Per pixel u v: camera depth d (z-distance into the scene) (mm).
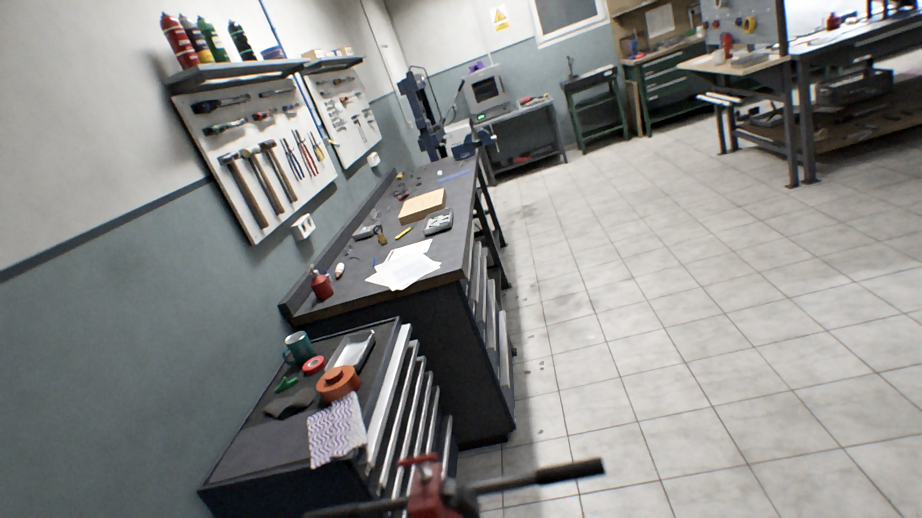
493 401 2074
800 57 3002
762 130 3985
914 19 2873
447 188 3026
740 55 3421
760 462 1682
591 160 5720
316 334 2003
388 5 5971
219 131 1778
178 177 1601
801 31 3494
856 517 1428
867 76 3988
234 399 1559
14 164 1100
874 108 3517
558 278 3388
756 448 1733
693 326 2440
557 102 6281
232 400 1549
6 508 906
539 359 2636
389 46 5519
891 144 3458
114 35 1506
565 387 2364
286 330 1950
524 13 5889
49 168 1178
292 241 2195
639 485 1761
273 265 1992
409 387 1678
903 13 2988
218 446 1440
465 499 751
